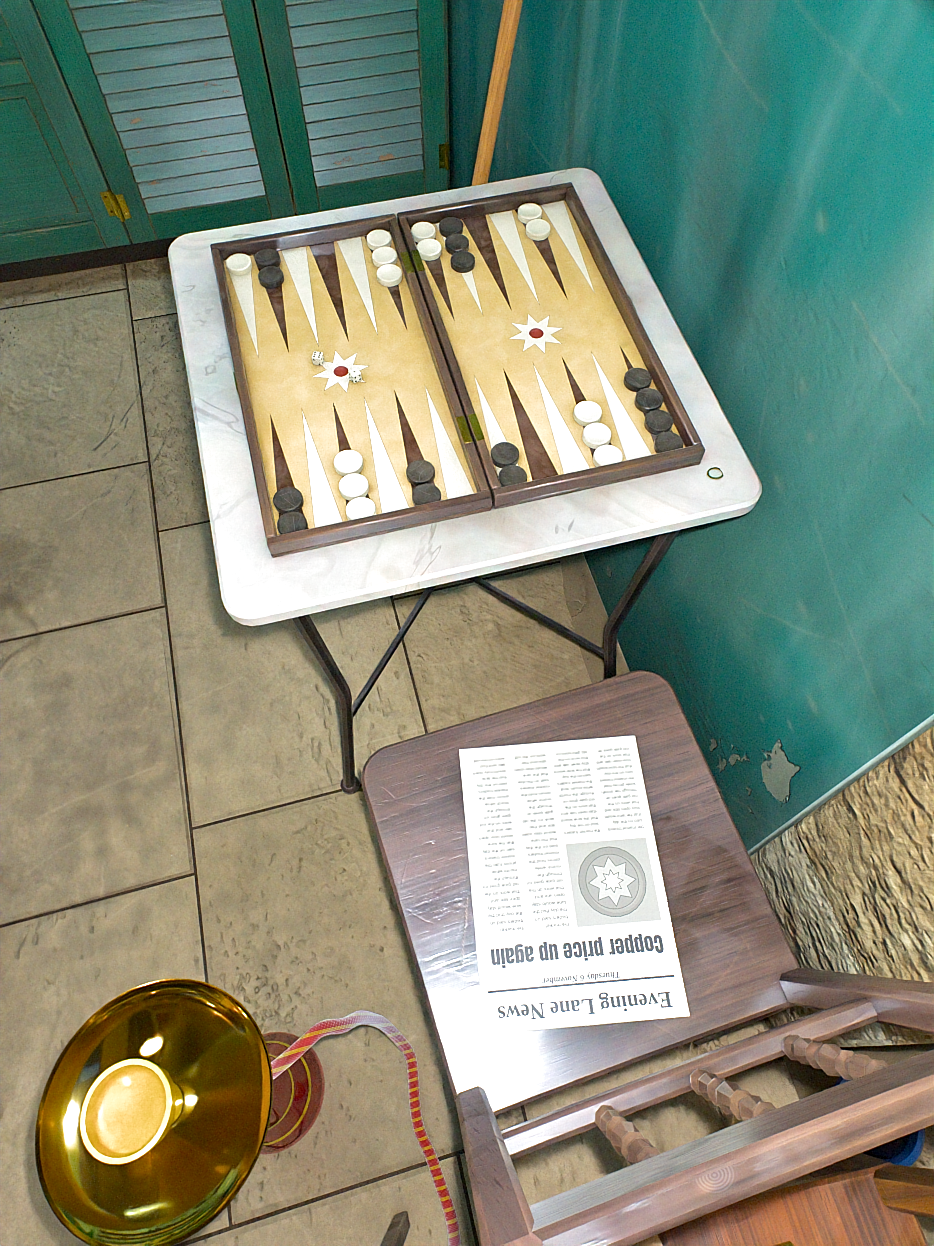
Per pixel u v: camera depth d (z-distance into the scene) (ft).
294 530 2.699
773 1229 2.558
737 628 3.443
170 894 4.427
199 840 4.559
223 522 2.765
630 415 2.955
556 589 5.298
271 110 5.772
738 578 3.331
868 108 2.097
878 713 2.619
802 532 2.801
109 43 5.218
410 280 3.192
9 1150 3.910
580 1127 2.155
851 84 2.137
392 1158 3.885
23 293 6.530
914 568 2.300
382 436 2.911
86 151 5.703
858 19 2.071
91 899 4.428
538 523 2.764
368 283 3.266
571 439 2.904
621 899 2.973
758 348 2.812
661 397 2.960
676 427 2.922
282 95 5.709
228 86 5.597
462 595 5.277
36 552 5.425
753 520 3.106
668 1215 1.421
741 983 2.870
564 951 2.893
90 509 5.585
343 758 4.385
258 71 5.547
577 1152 3.896
